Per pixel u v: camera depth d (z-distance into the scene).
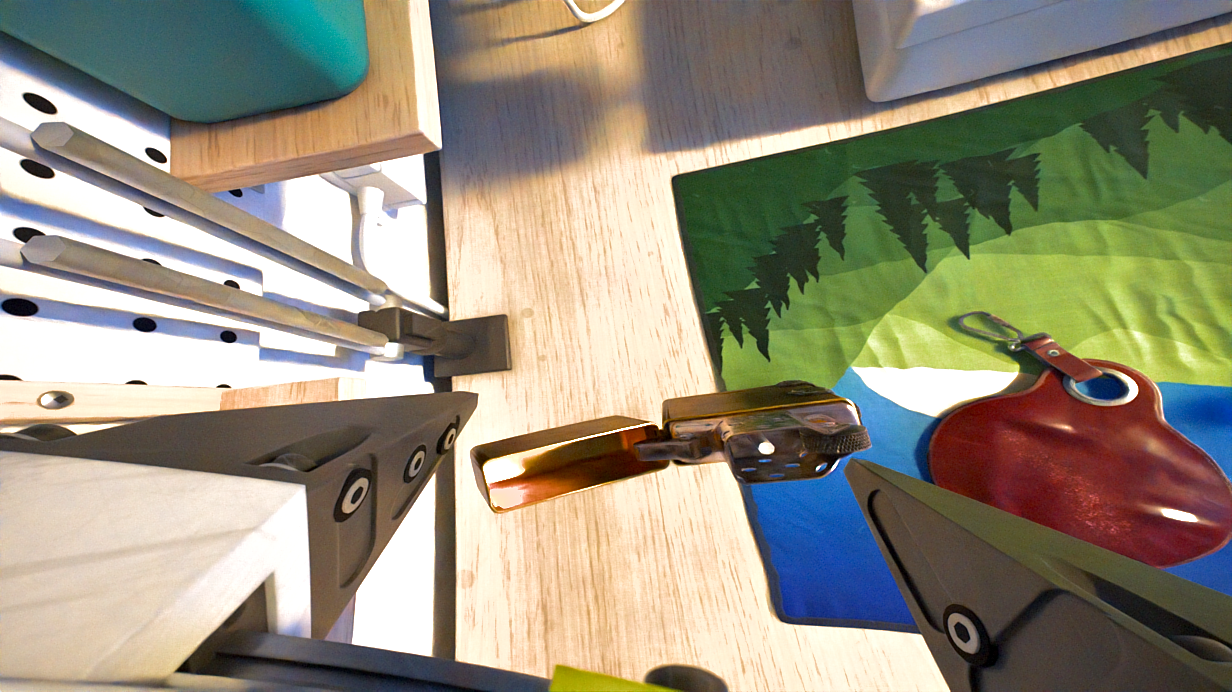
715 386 0.291
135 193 0.141
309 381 0.166
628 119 0.347
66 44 0.151
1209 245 0.252
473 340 0.331
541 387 0.319
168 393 0.159
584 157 0.350
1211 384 0.240
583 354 0.317
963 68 0.274
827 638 0.253
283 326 0.184
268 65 0.157
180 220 0.155
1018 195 0.275
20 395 0.132
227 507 0.052
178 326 0.178
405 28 0.174
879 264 0.283
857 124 0.306
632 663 0.271
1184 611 0.069
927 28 0.246
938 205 0.283
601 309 0.321
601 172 0.343
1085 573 0.075
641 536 0.283
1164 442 0.235
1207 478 0.231
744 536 0.270
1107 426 0.239
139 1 0.138
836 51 0.319
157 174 0.136
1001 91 0.290
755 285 0.298
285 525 0.055
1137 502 0.231
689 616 0.269
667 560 0.277
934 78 0.279
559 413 0.312
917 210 0.285
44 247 0.114
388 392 0.306
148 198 0.144
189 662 0.050
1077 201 0.268
